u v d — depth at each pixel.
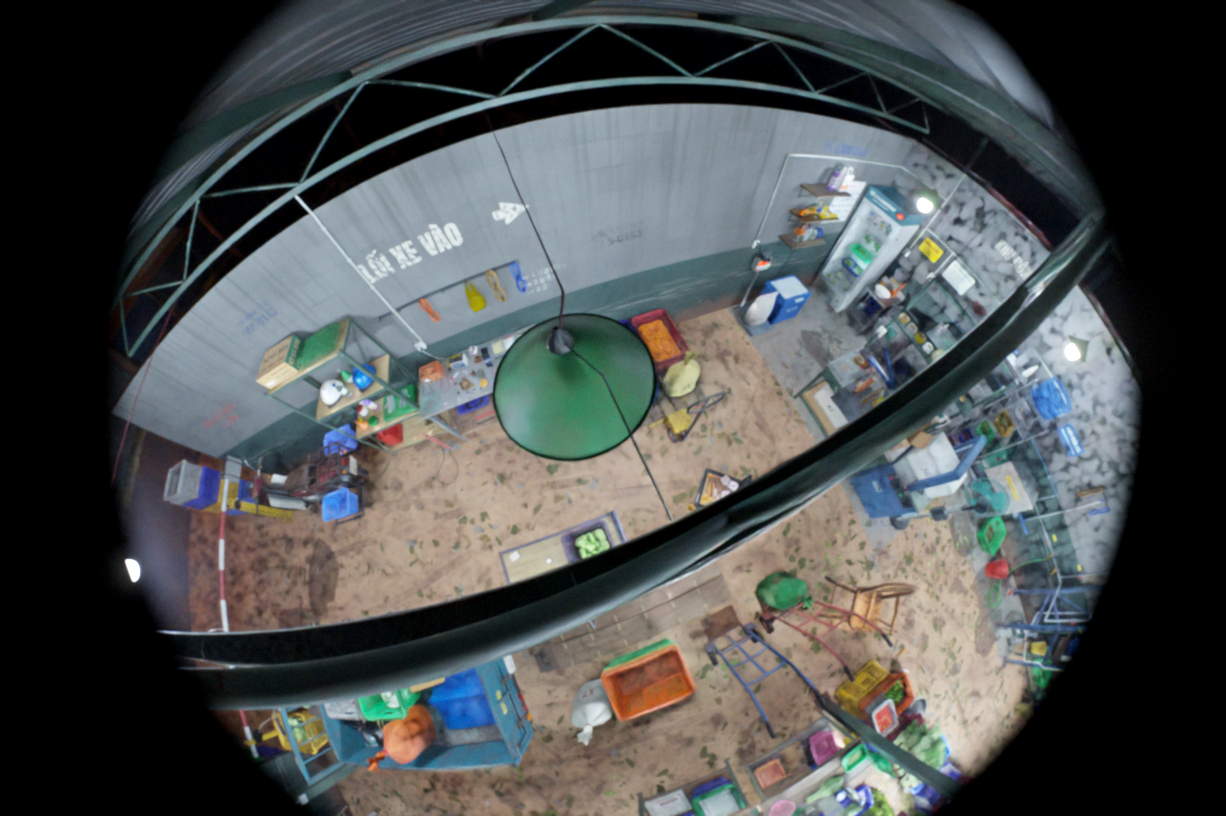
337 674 0.067
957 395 0.147
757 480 0.232
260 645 0.135
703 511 0.221
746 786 1.414
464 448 3.104
